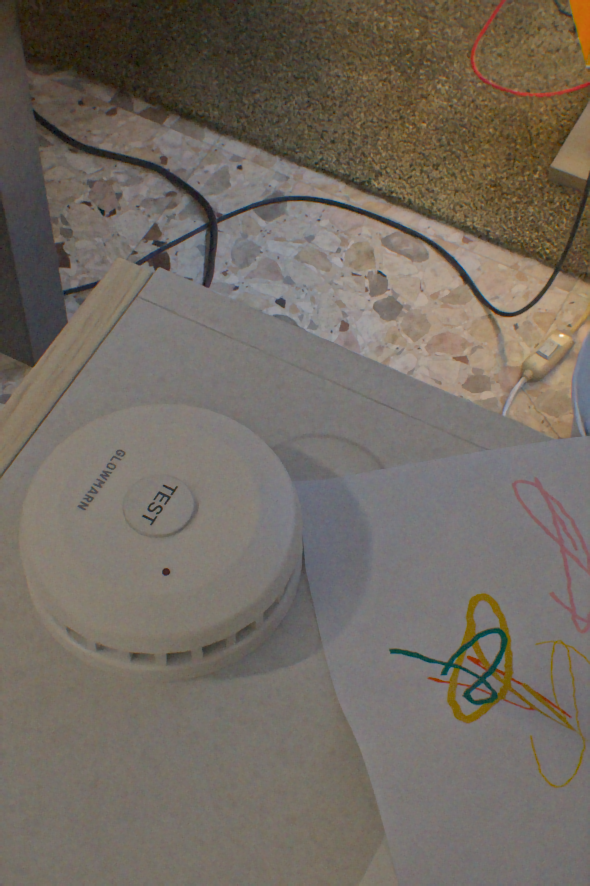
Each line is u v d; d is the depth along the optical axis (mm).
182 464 668
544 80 1920
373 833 627
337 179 1855
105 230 1816
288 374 735
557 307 1766
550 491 704
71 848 624
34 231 1587
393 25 1960
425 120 1886
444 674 651
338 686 656
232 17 1968
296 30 1958
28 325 1655
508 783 605
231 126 1880
